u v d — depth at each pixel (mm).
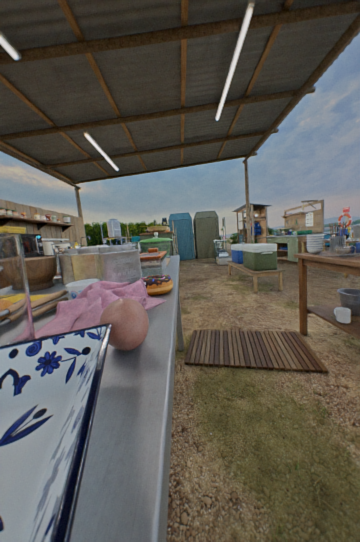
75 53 1506
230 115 2836
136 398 150
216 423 923
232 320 2030
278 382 1144
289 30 1709
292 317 1985
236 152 4199
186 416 973
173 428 916
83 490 96
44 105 2092
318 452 769
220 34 1654
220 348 1508
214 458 778
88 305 319
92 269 527
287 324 1845
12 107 2034
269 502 638
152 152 3332
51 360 164
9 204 2434
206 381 1198
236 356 1392
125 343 191
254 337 1627
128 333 192
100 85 1955
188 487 694
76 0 1270
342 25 1754
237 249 3751
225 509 630
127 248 475
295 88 2476
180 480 716
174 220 8139
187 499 660
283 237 5243
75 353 171
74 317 294
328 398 1009
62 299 413
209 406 1019
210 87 2220
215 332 1804
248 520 602
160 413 135
